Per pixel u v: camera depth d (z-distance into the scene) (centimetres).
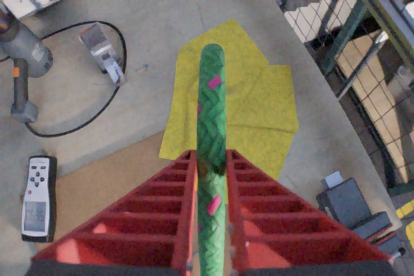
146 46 72.4
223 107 13.7
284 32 72.0
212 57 15.2
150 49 72.1
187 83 69.3
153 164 64.8
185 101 68.2
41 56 67.2
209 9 74.4
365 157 63.9
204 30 72.9
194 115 65.5
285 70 69.2
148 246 8.1
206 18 73.7
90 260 8.3
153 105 68.6
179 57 70.6
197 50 71.2
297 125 65.3
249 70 68.5
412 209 146.2
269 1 74.5
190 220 10.1
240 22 73.1
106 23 74.0
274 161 64.1
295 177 63.5
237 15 73.6
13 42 59.1
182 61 70.4
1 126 69.0
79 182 64.4
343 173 63.2
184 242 7.9
